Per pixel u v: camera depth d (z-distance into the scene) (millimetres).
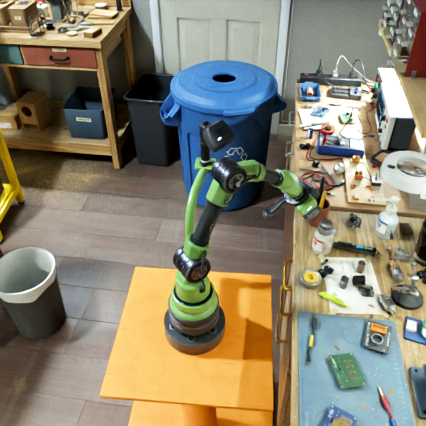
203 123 1336
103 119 2974
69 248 2559
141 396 1196
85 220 2737
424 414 1001
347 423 986
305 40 2988
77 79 3422
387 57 2977
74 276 2401
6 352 2062
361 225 1488
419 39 1550
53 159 3236
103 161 3209
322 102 2134
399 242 1427
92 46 2559
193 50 3151
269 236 2613
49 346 2083
